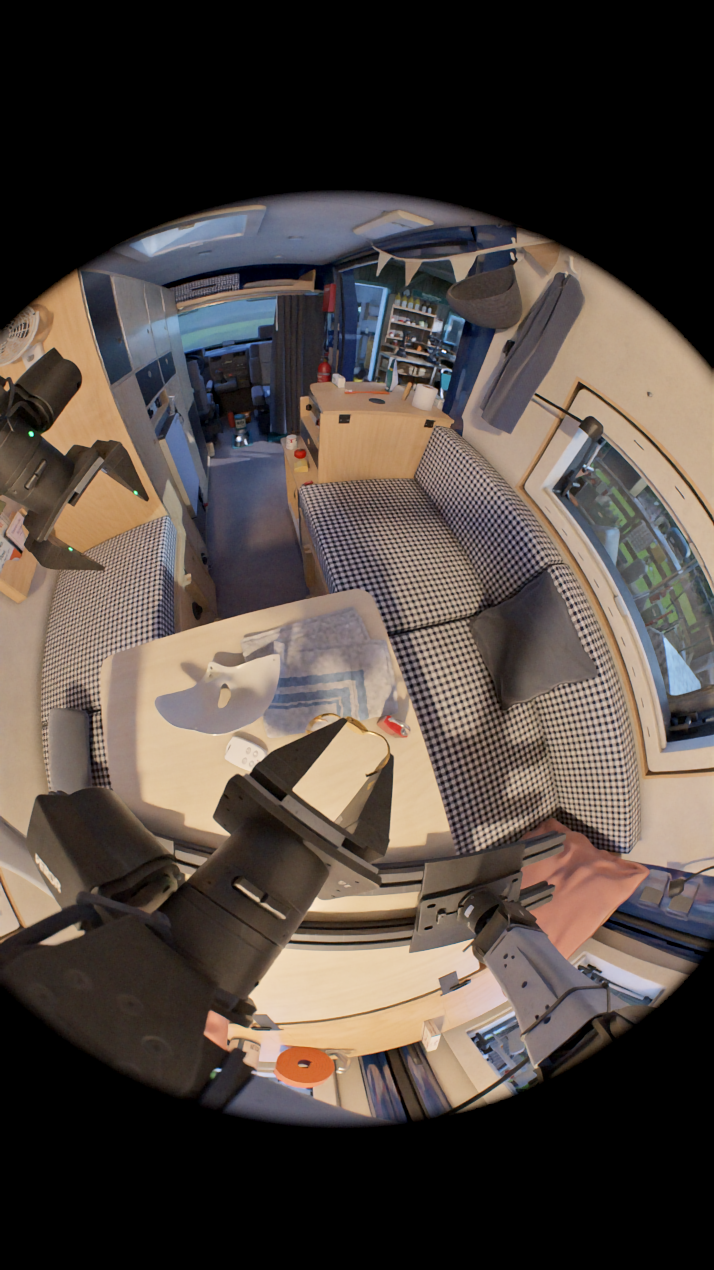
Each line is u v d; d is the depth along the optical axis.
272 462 1.936
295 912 0.089
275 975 0.236
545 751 0.641
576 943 0.166
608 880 0.248
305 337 1.055
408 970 0.253
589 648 0.463
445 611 0.753
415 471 0.938
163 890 0.081
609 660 0.447
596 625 0.473
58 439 0.332
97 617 0.656
